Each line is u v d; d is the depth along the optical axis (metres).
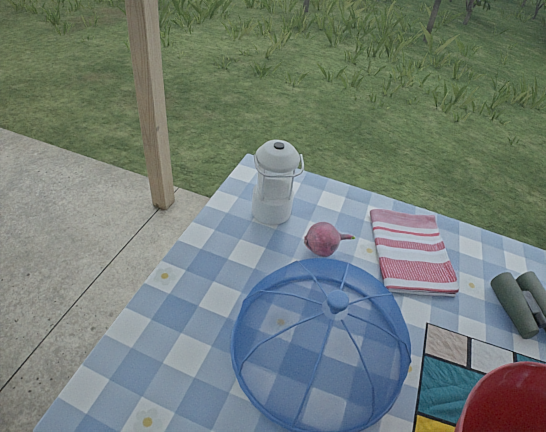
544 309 0.678
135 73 1.413
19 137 2.260
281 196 0.780
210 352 0.597
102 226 1.775
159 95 1.504
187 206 1.942
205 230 0.795
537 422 0.493
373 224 0.848
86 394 0.520
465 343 0.652
